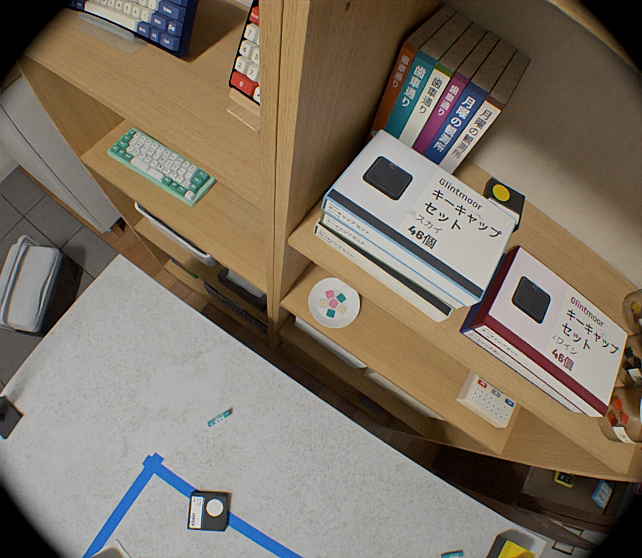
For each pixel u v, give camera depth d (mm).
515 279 371
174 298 653
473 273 331
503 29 331
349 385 1115
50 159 924
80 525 495
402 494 599
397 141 373
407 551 566
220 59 436
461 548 579
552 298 372
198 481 556
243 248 712
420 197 352
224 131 396
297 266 606
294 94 208
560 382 340
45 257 1166
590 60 299
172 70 418
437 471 1312
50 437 534
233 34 458
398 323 712
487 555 577
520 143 430
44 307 1155
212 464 569
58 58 401
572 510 670
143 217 1077
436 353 703
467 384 670
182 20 375
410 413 1006
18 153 1044
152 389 593
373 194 344
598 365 353
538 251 462
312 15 160
